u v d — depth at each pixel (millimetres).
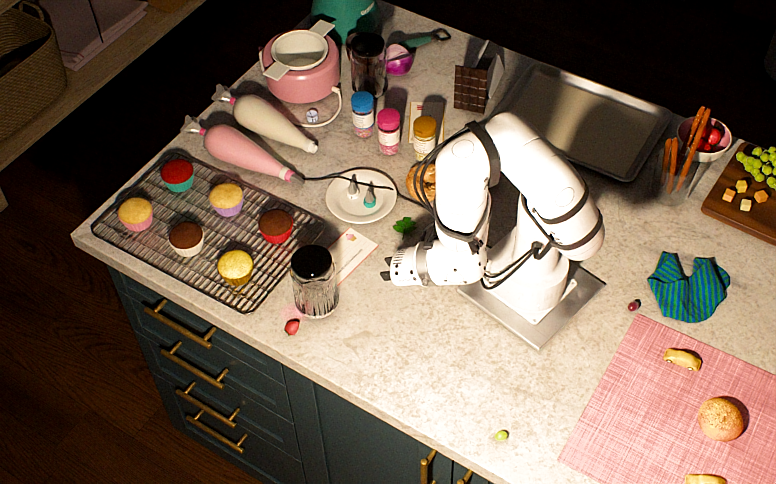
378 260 1844
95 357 2795
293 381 1855
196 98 3481
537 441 1600
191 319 1949
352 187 1917
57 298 2929
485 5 3797
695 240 1864
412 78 2169
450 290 1797
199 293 1801
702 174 1973
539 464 1574
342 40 2228
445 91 2140
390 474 1929
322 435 1981
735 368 1682
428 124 1937
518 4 3798
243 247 1869
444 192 1407
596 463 1573
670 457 1578
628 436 1603
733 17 3729
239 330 1751
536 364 1694
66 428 2651
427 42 2233
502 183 1965
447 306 1775
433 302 1781
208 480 2549
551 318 1742
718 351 1704
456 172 1369
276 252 1860
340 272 1827
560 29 3698
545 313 1743
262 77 2178
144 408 2687
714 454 1580
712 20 3720
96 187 3214
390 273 1610
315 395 1852
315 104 2119
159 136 3362
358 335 1737
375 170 1992
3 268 3005
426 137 1939
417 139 1951
